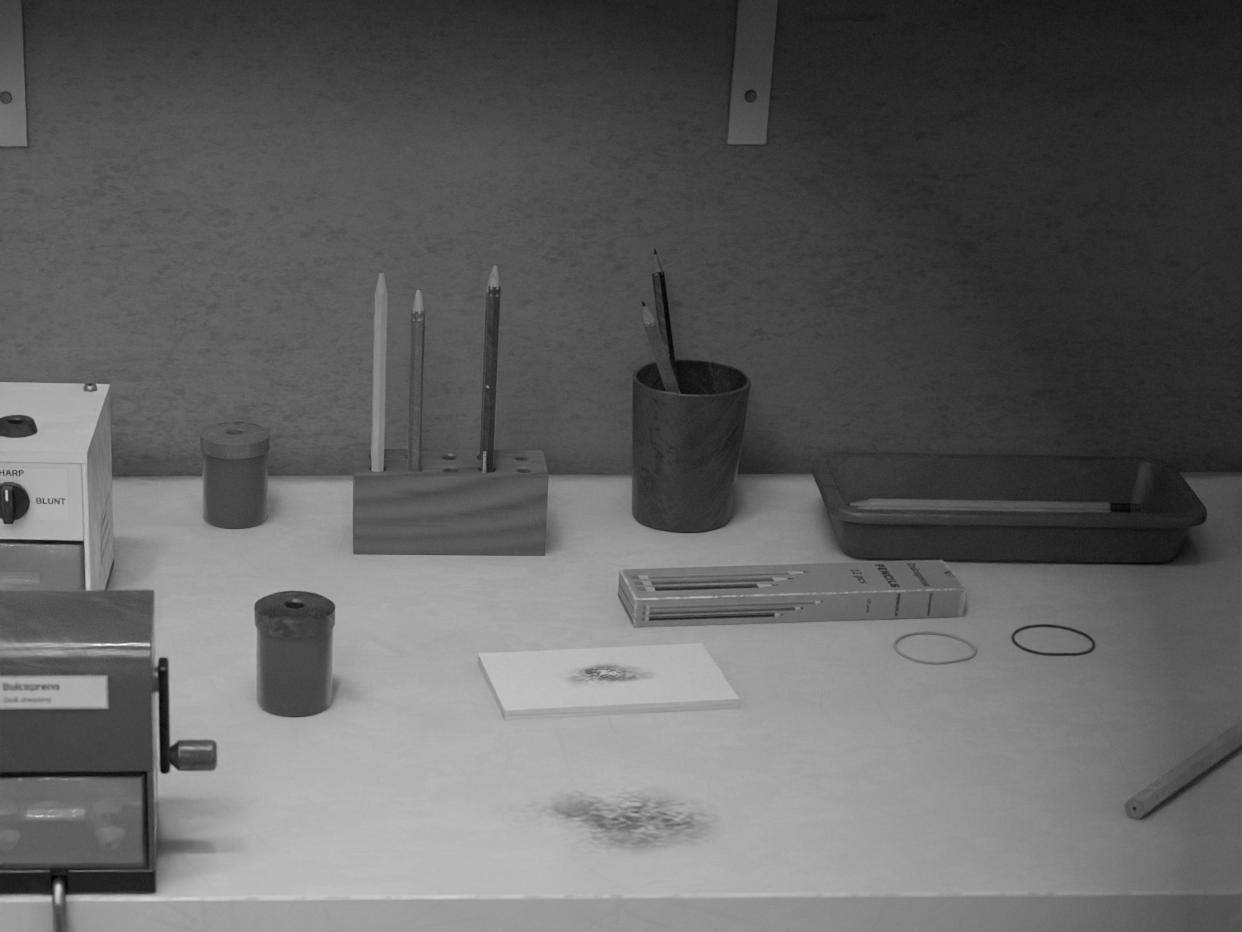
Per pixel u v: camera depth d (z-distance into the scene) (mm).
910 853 1328
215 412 1802
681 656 1524
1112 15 1693
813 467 1715
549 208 1743
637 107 1714
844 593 1575
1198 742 1440
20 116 1706
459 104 1712
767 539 1699
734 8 1687
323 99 1709
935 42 1699
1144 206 1748
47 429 1531
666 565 1660
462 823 1356
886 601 1580
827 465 1722
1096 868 1315
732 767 1412
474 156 1727
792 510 1744
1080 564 1662
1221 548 1686
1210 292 1774
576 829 1350
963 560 1665
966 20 1693
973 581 1638
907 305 1775
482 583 1634
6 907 1288
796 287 1769
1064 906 1296
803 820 1359
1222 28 1697
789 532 1710
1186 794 1385
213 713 1470
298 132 1718
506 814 1365
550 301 1771
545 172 1732
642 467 1702
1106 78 1710
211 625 1577
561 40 1695
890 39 1697
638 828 1351
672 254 1758
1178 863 1319
